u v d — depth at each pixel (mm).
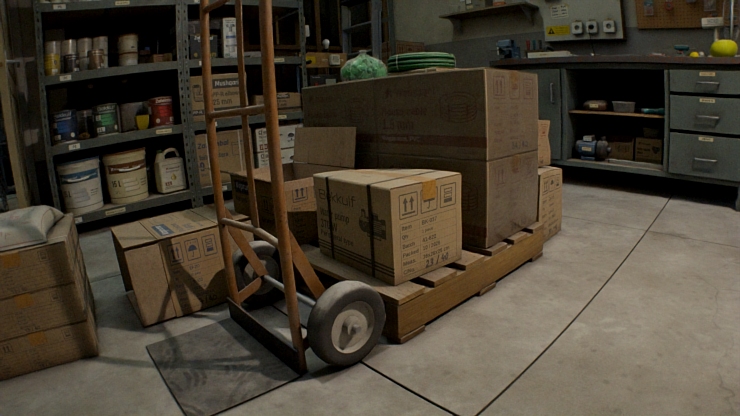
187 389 810
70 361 870
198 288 1193
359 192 1074
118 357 921
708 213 1780
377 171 1258
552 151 2621
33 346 803
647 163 2229
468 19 3517
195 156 2461
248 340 1026
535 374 819
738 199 1744
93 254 1751
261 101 2742
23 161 1895
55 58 1779
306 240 1406
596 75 2741
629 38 2502
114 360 905
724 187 2196
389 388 828
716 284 1051
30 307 794
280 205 799
